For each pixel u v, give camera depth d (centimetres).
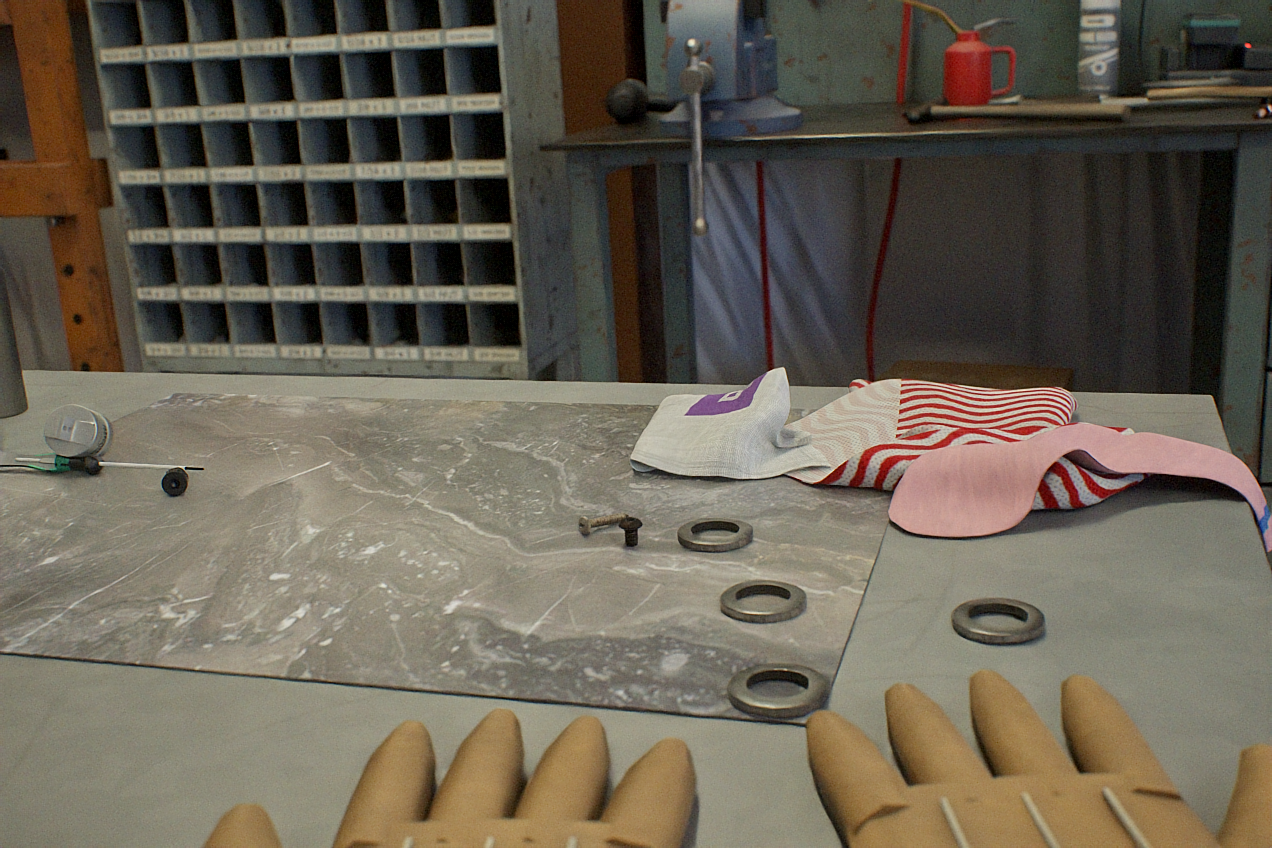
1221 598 55.0
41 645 56.5
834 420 78.1
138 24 290.8
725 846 40.6
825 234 299.0
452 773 42.6
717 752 45.7
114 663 54.9
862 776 40.1
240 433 85.0
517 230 264.5
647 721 48.0
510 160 260.9
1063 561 59.4
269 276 282.3
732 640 53.4
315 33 276.1
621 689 50.1
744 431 72.9
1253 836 36.0
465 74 267.5
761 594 57.5
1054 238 285.5
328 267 283.5
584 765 42.4
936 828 37.3
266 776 45.9
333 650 54.6
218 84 281.8
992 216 288.0
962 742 42.1
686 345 285.6
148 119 279.9
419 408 88.3
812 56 268.8
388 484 74.0
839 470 68.5
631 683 50.5
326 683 52.2
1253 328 204.1
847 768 40.9
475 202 273.7
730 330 310.8
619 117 251.1
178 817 43.7
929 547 61.7
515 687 50.7
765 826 41.5
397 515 69.2
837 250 299.2
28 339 364.8
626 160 224.1
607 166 232.6
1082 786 38.8
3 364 91.6
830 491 69.1
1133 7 250.8
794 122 224.4
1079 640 52.1
